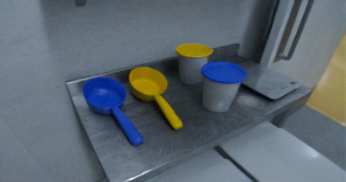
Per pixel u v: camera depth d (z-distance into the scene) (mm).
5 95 581
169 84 707
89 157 959
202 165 806
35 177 848
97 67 699
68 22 560
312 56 1238
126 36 685
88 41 627
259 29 1047
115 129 515
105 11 597
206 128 526
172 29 765
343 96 2184
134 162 432
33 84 612
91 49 648
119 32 663
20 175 794
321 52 1317
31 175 828
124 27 661
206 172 797
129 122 487
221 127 530
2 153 688
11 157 720
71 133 813
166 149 465
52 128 748
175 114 525
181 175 821
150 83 671
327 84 2405
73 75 669
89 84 572
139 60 773
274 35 819
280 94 633
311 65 1336
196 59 822
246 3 881
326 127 1741
